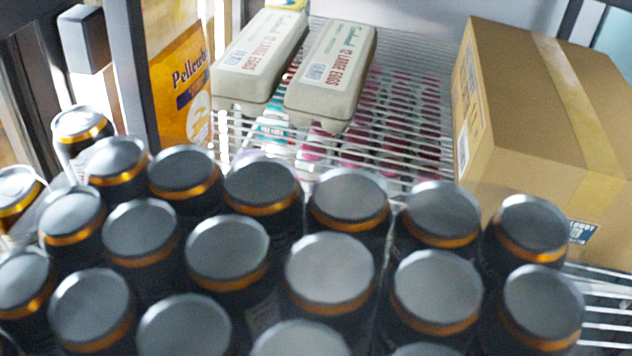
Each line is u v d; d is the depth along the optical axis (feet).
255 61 2.130
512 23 3.188
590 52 2.180
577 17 2.736
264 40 2.312
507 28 2.239
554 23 3.082
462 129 1.969
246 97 2.045
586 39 3.079
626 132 1.579
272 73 2.104
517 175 1.448
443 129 4.013
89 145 1.145
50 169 1.552
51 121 1.367
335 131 2.100
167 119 1.607
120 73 1.266
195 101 1.721
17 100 1.303
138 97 1.314
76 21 1.147
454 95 2.362
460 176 1.814
